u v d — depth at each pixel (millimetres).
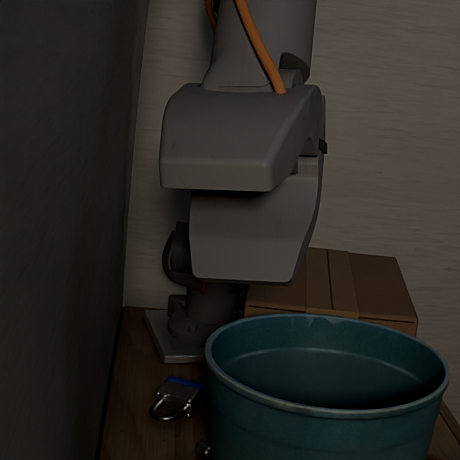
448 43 1136
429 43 1129
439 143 1152
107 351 801
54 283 373
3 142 234
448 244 1176
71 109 388
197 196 524
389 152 1137
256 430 524
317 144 518
